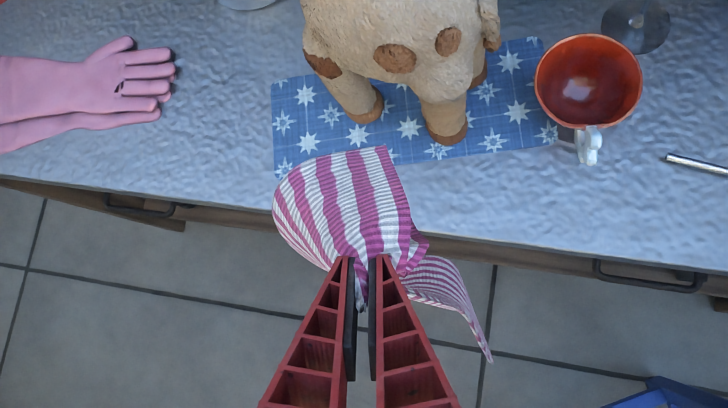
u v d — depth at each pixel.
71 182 0.765
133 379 1.602
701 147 0.607
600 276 0.699
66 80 0.782
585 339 1.378
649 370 1.336
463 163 0.657
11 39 0.839
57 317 1.693
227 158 0.723
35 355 1.682
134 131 0.760
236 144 0.724
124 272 1.677
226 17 0.768
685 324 1.340
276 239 1.599
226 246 1.627
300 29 0.740
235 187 0.712
